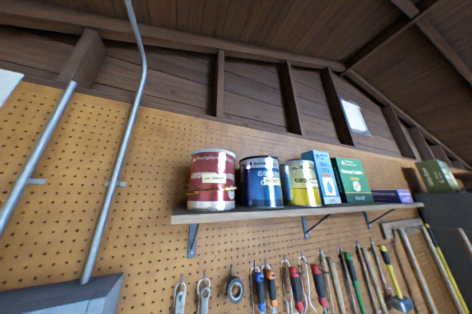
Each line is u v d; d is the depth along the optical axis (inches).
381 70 56.53
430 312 25.64
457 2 37.88
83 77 19.79
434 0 36.83
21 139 14.30
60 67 20.88
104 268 13.42
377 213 32.94
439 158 73.19
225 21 28.96
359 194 24.99
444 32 43.03
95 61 21.77
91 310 10.03
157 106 21.08
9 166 13.27
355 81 60.33
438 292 31.91
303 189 17.60
